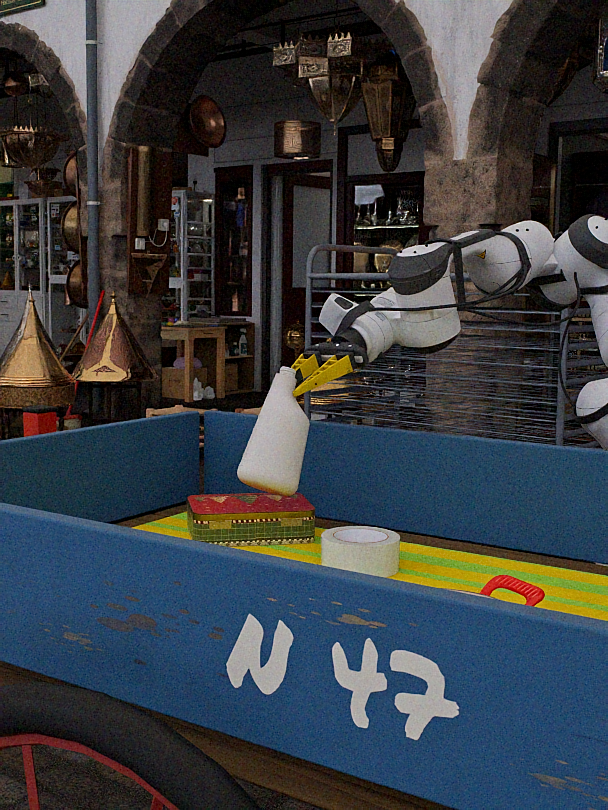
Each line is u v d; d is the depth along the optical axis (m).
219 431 1.826
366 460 1.658
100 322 7.277
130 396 7.276
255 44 9.051
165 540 0.907
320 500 1.717
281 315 9.695
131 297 7.206
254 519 1.510
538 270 1.812
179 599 0.898
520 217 5.566
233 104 9.388
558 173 7.764
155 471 1.745
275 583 0.836
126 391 7.255
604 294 1.827
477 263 1.742
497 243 1.726
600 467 1.441
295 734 0.839
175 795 0.803
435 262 1.588
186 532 1.594
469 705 0.745
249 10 6.593
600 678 0.687
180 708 0.910
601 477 1.441
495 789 0.740
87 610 0.966
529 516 1.508
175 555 0.895
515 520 1.521
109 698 0.878
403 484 1.624
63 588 0.982
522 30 5.105
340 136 8.667
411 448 1.609
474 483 1.553
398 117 6.523
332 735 0.818
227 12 6.550
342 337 1.633
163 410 5.879
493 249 1.718
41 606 1.002
